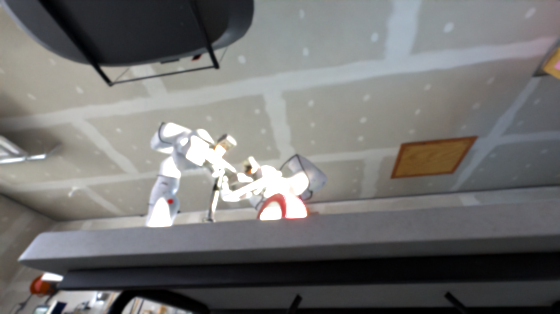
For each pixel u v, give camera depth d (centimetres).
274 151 295.7
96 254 32.5
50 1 122.8
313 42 191.2
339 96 231.1
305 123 258.9
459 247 27.7
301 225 30.2
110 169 330.1
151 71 213.1
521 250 28.2
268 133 271.5
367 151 293.1
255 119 255.4
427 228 27.2
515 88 221.4
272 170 65.9
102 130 271.5
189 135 73.9
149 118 256.4
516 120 251.4
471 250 28.5
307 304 61.9
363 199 378.3
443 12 173.2
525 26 179.8
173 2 122.3
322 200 388.8
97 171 334.3
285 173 331.6
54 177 347.5
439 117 249.7
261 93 229.6
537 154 293.1
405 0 167.6
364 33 185.3
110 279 35.4
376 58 200.9
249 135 274.4
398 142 280.0
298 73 212.6
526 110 241.0
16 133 277.3
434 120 253.0
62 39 137.8
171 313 296.5
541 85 218.6
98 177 345.8
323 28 182.9
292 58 201.9
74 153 304.2
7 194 388.0
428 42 190.0
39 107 246.8
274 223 31.1
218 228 32.1
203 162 60.4
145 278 34.6
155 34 134.9
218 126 264.1
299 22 179.8
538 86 219.5
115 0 122.0
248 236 30.4
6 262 385.0
